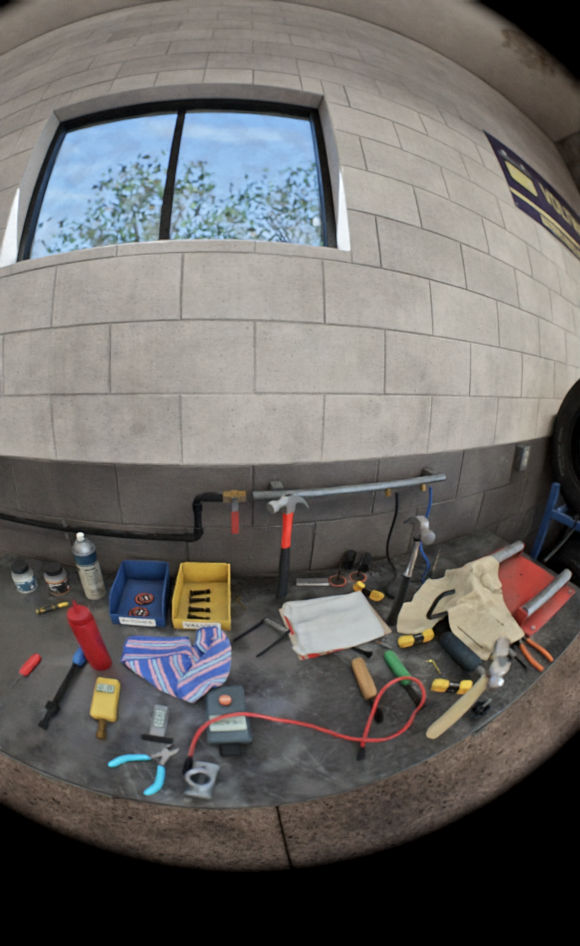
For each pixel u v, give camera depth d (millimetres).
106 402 767
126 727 267
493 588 519
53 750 147
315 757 218
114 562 822
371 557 831
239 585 770
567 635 214
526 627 335
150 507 811
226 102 758
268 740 270
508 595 483
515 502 968
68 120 695
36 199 746
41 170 726
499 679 142
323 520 866
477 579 525
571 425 778
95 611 588
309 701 360
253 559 857
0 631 396
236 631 581
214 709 331
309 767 196
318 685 400
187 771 185
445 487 900
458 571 615
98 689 329
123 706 318
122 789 114
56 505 785
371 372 822
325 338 799
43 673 334
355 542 884
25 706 223
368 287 793
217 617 628
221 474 817
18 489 767
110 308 739
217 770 190
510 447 921
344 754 212
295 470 835
